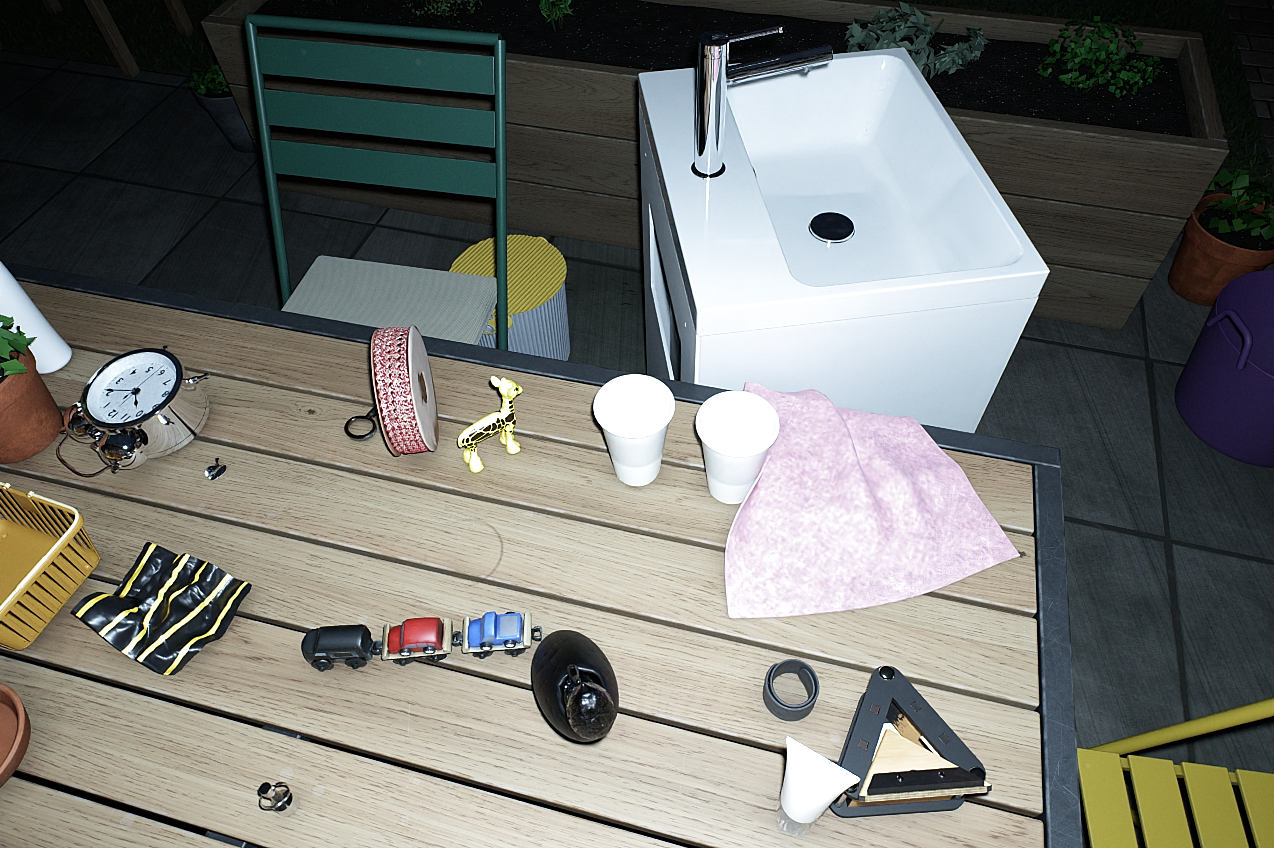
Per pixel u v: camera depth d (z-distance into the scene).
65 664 0.800
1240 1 2.993
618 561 0.851
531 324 1.812
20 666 0.801
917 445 0.926
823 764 0.575
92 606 0.790
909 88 1.188
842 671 0.773
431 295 1.448
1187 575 1.617
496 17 2.147
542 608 0.821
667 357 1.305
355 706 0.766
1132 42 1.778
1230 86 2.632
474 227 2.338
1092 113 1.801
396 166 1.351
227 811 0.714
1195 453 1.792
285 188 2.460
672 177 1.054
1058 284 1.965
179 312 1.099
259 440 0.961
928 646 0.785
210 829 0.707
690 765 0.725
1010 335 1.006
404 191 2.333
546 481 0.914
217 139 2.650
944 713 0.746
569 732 0.656
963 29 2.011
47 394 0.954
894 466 0.889
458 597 0.831
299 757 0.740
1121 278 1.905
